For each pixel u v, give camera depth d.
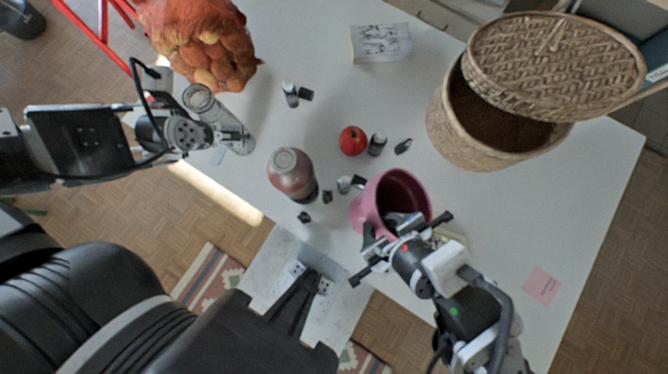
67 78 1.550
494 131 0.656
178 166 1.437
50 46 1.595
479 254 0.601
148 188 1.412
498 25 0.479
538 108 0.379
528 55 0.429
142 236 1.360
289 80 0.578
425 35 0.720
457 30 0.959
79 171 0.278
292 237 0.892
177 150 0.343
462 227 0.613
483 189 0.632
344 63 0.703
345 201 0.626
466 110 0.666
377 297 1.296
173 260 1.335
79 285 0.171
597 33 0.441
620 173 0.639
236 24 0.517
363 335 1.261
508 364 0.195
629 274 1.315
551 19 0.473
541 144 0.560
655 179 1.415
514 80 0.403
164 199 1.400
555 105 0.366
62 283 0.170
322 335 0.830
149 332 0.168
